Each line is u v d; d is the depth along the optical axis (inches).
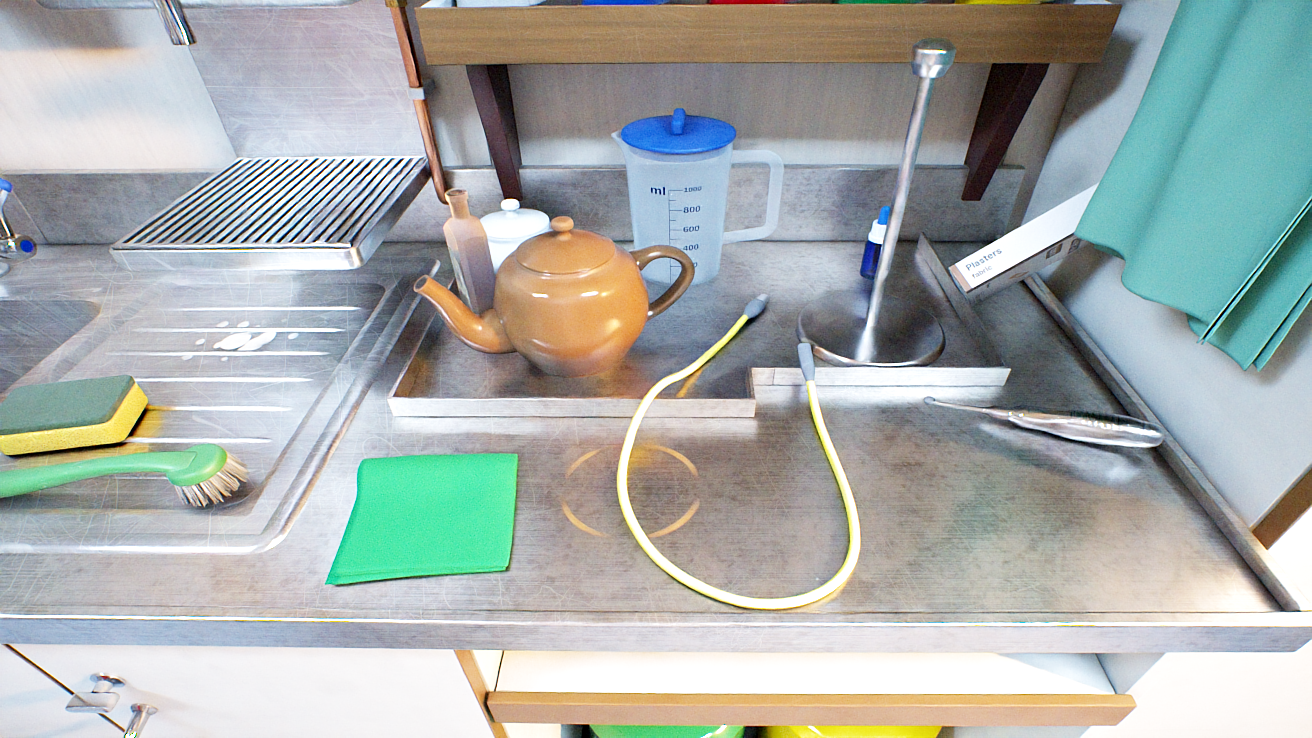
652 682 24.12
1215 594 17.85
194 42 22.03
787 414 23.73
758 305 28.33
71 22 28.46
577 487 21.10
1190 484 20.63
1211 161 17.13
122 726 24.33
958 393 24.57
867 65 29.31
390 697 22.32
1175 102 18.90
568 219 22.92
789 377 24.71
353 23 27.90
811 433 22.96
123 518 20.08
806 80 29.77
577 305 22.50
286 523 19.86
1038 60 24.29
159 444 22.98
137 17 28.31
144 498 21.04
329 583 18.33
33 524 19.92
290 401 24.74
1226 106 16.64
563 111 30.82
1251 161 16.22
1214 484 21.58
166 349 27.42
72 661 20.93
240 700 22.67
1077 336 26.65
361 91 29.75
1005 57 24.24
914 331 26.84
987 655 24.79
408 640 17.51
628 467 21.77
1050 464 21.70
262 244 24.45
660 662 24.72
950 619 16.85
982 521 19.89
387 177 31.74
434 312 27.55
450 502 20.32
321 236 26.90
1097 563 18.67
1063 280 30.23
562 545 19.35
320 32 28.15
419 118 29.49
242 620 17.01
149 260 24.63
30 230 34.14
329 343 27.65
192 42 21.97
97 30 28.66
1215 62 17.49
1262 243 16.70
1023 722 23.31
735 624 16.83
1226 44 16.93
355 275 31.64
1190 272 18.36
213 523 19.92
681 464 21.86
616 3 24.46
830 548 19.19
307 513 20.33
